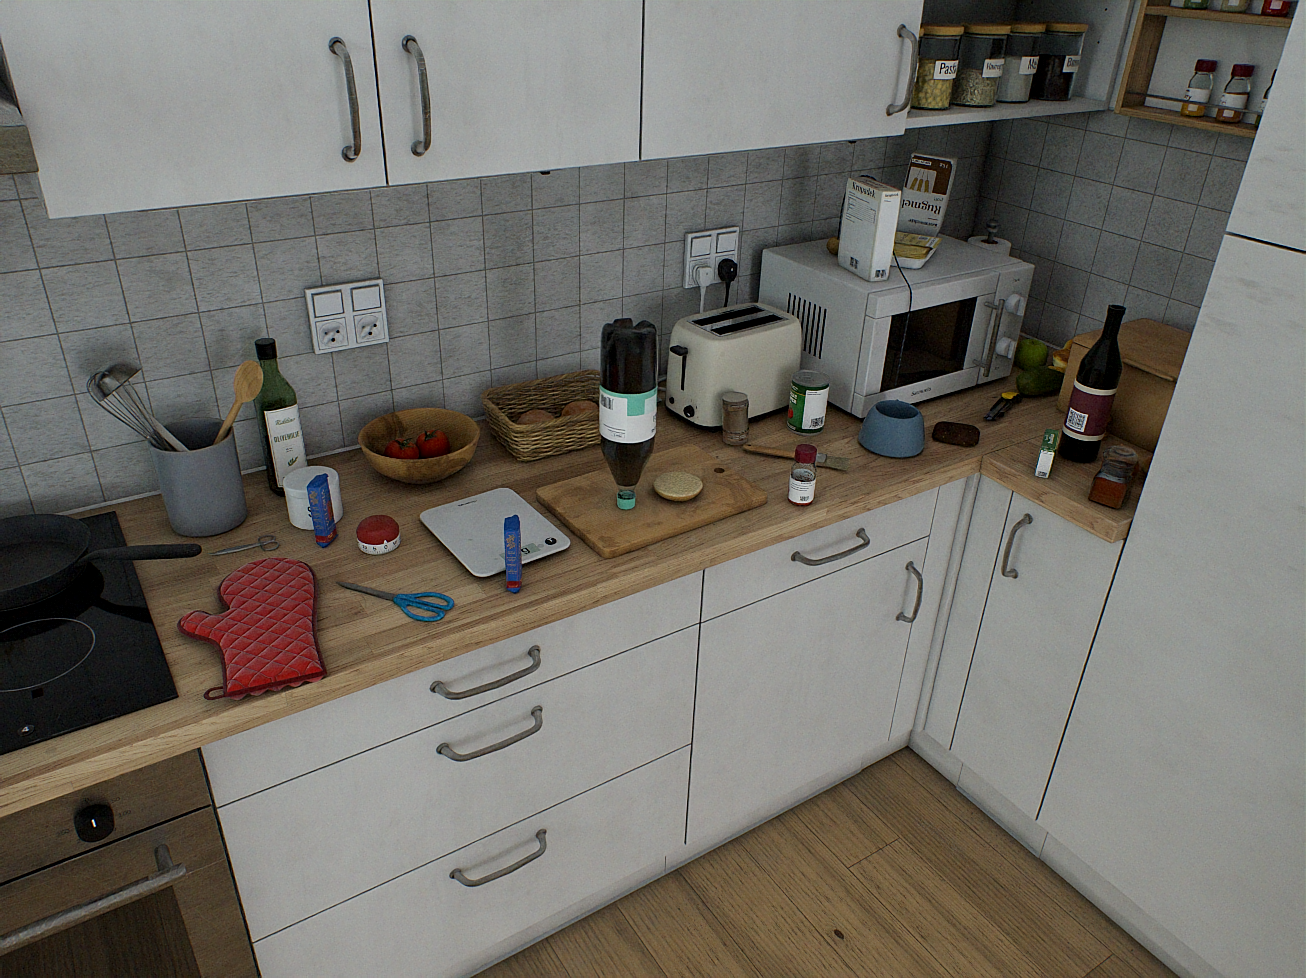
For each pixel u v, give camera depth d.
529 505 1.649
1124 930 2.037
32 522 1.516
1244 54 1.914
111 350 1.541
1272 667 1.566
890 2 1.650
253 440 1.730
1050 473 1.850
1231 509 1.558
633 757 1.778
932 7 2.132
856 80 1.682
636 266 2.016
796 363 2.005
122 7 1.079
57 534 1.520
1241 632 1.595
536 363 1.984
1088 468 1.873
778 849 2.186
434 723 1.477
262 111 1.199
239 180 1.219
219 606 1.411
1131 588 1.746
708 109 1.545
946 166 2.129
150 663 1.291
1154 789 1.811
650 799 1.862
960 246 2.195
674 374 1.959
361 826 1.485
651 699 1.734
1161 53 2.044
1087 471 1.862
